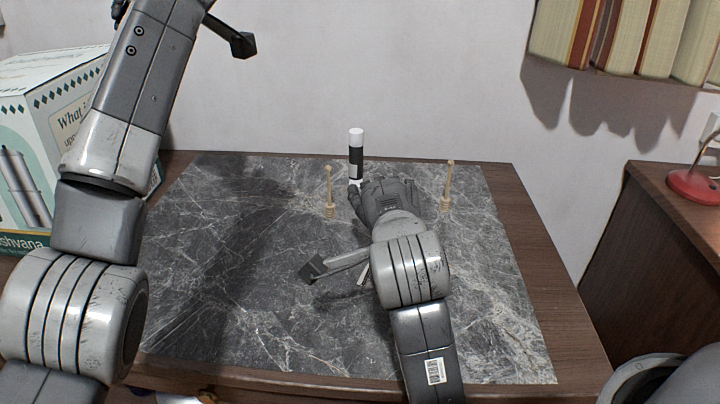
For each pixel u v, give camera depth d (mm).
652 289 777
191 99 909
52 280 226
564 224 1022
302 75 857
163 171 877
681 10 565
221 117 930
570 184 952
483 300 558
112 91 248
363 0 758
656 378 193
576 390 430
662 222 761
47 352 213
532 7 733
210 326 516
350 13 775
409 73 835
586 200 974
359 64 833
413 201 494
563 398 429
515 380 447
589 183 945
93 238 255
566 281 587
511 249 653
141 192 262
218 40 825
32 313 211
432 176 858
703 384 138
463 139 911
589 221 1010
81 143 234
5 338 205
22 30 826
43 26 820
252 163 906
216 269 611
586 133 872
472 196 791
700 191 714
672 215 713
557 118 859
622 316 881
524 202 774
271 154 946
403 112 887
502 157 928
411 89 855
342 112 899
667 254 737
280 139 951
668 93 793
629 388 192
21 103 445
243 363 470
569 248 1068
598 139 877
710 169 846
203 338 499
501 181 843
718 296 583
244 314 536
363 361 476
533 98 839
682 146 860
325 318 533
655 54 619
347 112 898
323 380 453
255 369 464
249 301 556
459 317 533
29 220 562
